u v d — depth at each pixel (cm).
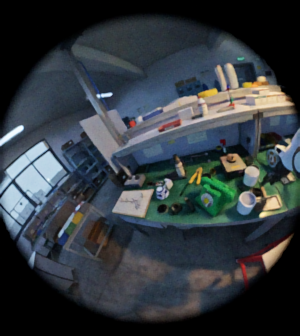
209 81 230.9
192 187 66.3
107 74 199.0
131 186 98.5
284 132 40.2
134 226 103.2
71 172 277.9
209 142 84.3
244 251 51.4
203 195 48.4
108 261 104.1
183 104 78.2
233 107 47.7
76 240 162.1
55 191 201.7
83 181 313.3
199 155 90.6
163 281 64.4
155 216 61.6
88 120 87.2
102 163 375.7
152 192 80.8
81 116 326.3
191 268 66.5
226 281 38.5
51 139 221.1
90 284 71.2
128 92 345.5
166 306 37.9
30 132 154.7
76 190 282.9
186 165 89.3
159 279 67.7
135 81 306.7
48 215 173.5
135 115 413.6
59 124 244.8
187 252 83.1
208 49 151.8
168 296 47.9
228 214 39.2
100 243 122.7
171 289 54.1
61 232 98.4
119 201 90.7
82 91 206.7
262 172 41.5
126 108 399.8
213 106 69.8
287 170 15.6
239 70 165.0
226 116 45.6
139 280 71.9
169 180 75.5
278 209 22.1
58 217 205.4
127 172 115.0
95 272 90.0
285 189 24.0
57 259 120.5
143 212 67.4
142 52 158.7
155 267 81.5
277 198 25.1
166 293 51.5
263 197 31.3
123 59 161.9
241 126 60.6
